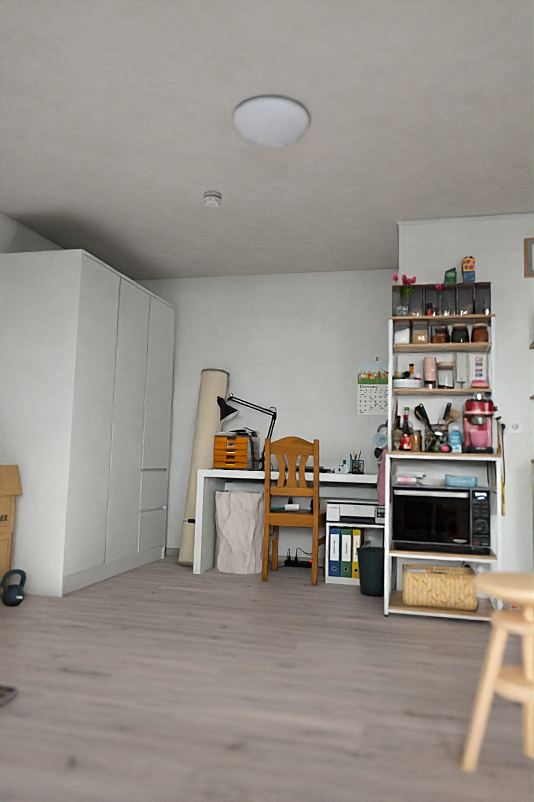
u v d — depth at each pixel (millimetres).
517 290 3662
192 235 4229
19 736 1776
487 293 3702
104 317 3937
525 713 1668
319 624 3062
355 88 2497
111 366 4028
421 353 3759
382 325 4812
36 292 3719
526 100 2546
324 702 2087
